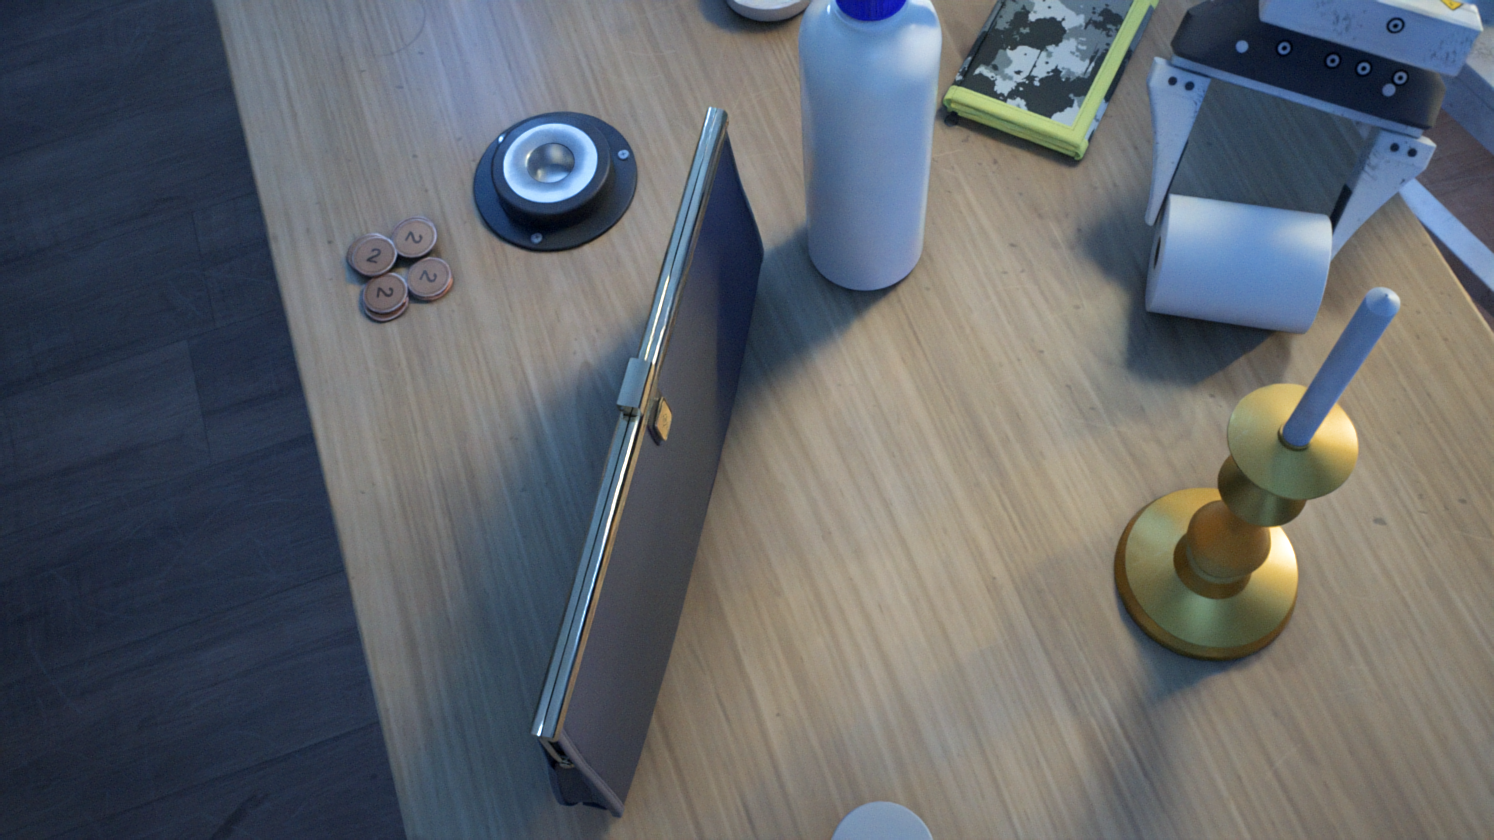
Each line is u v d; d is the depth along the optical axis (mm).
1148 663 712
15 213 2011
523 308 821
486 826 699
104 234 1987
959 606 730
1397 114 722
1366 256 800
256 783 1648
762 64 884
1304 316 744
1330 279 796
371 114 887
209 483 1814
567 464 778
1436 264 796
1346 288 793
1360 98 722
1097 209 825
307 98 896
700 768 704
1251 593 707
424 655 737
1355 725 693
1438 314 783
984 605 730
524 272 831
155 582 1761
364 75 900
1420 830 670
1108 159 839
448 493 775
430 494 776
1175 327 789
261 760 1659
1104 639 718
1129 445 762
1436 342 776
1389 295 485
